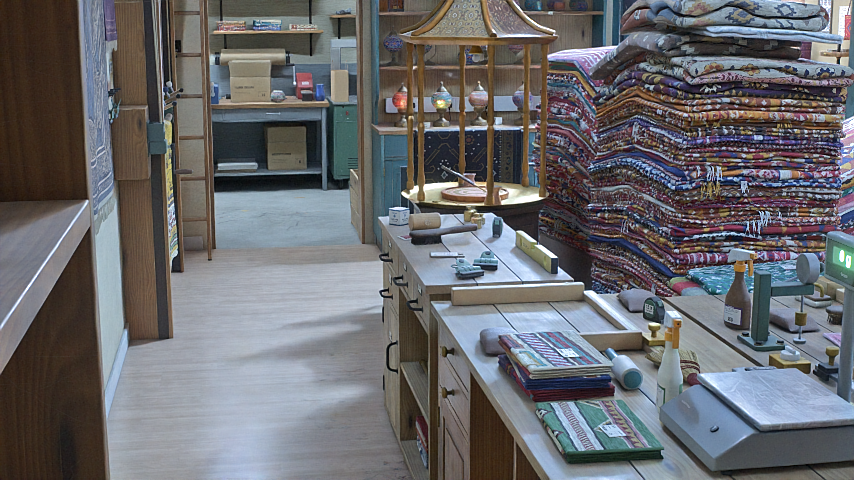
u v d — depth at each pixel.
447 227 4.477
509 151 6.479
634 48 4.652
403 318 4.306
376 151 8.030
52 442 0.870
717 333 3.273
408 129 5.430
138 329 6.041
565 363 2.689
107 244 5.287
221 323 6.362
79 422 0.870
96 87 4.669
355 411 5.005
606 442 2.350
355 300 6.843
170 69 7.320
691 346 3.082
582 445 2.334
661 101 4.445
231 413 4.980
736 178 4.279
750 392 2.396
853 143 5.370
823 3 11.666
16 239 0.698
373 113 8.128
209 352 5.840
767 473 2.252
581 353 2.766
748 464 2.236
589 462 2.310
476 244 4.168
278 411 5.005
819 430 2.248
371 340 6.044
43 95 0.820
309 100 10.664
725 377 2.493
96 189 4.508
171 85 7.036
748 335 3.192
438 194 5.459
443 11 5.091
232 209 9.798
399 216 4.494
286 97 11.096
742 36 4.214
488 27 4.958
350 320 6.419
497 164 6.483
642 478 2.237
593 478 2.235
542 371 2.653
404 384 4.357
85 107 0.830
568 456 2.300
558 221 6.330
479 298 3.500
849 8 11.186
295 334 6.153
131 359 5.725
